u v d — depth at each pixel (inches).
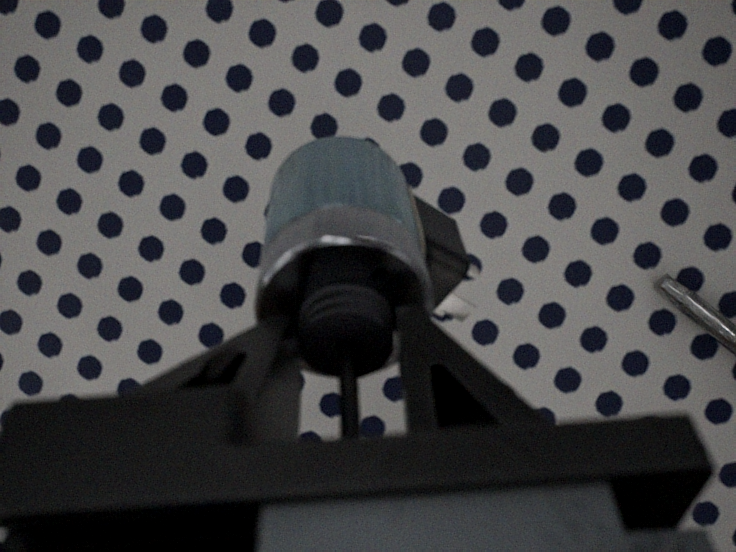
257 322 5.26
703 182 12.02
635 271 12.30
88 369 13.22
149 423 3.02
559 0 11.79
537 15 11.84
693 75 11.80
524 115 12.07
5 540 3.08
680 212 12.11
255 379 3.77
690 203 12.08
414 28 12.00
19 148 12.75
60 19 12.39
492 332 12.61
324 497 2.73
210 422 3.00
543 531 2.59
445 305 6.73
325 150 6.16
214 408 3.05
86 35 12.40
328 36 12.12
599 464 2.68
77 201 12.81
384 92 12.18
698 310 11.86
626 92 11.91
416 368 4.40
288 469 2.79
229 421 3.01
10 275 13.08
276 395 4.09
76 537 3.06
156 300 12.96
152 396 3.14
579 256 12.33
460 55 12.01
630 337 12.46
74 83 12.52
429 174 12.31
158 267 12.87
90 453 2.93
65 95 12.56
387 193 5.68
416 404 4.17
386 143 12.29
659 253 12.23
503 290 12.50
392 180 6.05
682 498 2.86
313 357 4.98
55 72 12.52
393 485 2.69
